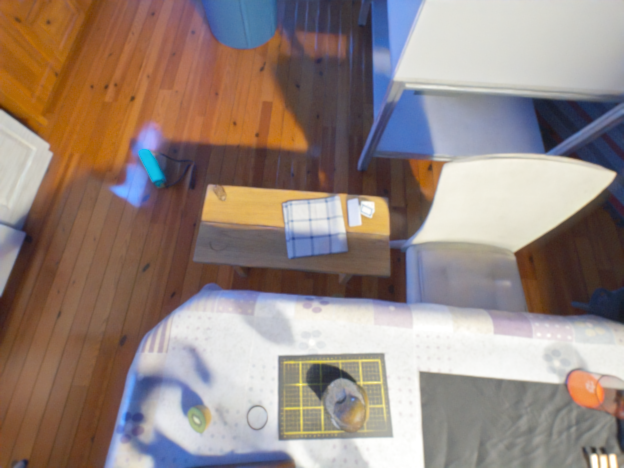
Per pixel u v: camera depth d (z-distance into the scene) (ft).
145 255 5.194
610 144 6.064
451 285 3.467
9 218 4.882
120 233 5.324
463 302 3.390
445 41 3.025
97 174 5.717
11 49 5.196
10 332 4.747
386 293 5.020
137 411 2.269
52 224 5.366
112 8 7.250
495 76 3.390
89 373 4.563
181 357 2.426
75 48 6.799
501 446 2.243
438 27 2.891
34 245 5.232
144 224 5.386
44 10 5.785
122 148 5.919
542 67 3.235
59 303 4.906
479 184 2.847
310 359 2.424
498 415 2.311
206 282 5.048
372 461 2.205
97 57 6.715
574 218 5.521
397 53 3.387
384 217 3.912
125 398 2.307
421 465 2.200
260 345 2.463
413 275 3.600
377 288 5.047
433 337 2.492
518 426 2.288
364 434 2.254
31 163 5.197
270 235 3.810
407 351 2.461
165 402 2.317
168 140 5.994
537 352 2.467
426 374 2.402
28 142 5.112
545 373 2.417
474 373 2.411
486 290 3.430
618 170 5.861
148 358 2.396
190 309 2.531
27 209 5.413
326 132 6.102
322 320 2.516
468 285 3.452
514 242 3.546
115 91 6.397
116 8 7.252
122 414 2.265
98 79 6.502
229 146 5.963
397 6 3.527
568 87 3.489
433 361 2.438
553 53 3.068
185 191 5.617
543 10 2.674
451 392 2.361
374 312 2.538
